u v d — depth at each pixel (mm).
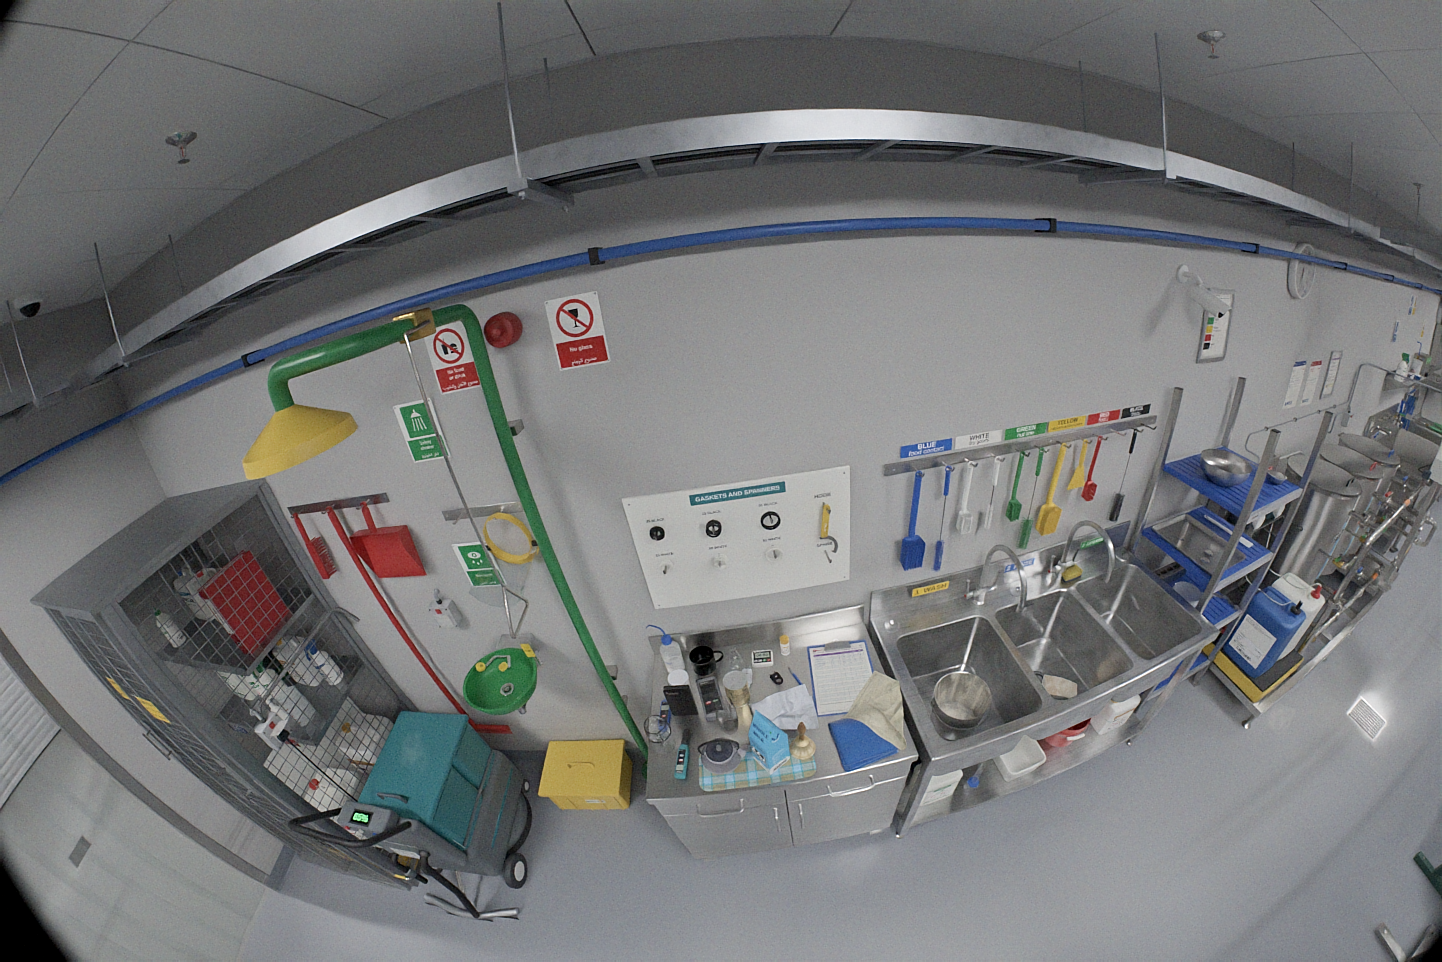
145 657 580
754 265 1138
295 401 1115
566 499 1362
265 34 332
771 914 1261
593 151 697
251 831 1032
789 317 1204
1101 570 1645
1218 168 757
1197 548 1465
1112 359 1351
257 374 1054
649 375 1231
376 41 503
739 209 1074
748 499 1404
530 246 1052
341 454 1211
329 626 1519
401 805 1110
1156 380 1410
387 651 1596
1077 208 1121
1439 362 1697
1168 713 1607
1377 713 896
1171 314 1297
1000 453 1437
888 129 724
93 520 765
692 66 907
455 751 1374
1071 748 1540
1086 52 799
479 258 1044
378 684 1693
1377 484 1217
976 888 1203
